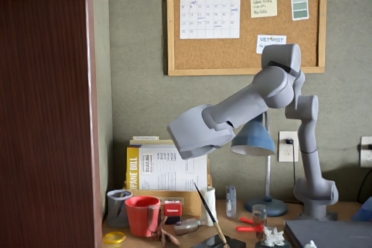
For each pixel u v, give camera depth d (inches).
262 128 39.67
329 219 44.34
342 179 52.52
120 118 55.35
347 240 37.48
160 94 54.23
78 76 10.30
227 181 54.52
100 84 48.84
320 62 50.48
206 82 53.24
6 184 10.93
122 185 56.52
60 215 10.84
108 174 52.94
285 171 53.35
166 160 49.44
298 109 36.17
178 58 52.97
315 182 43.09
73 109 10.43
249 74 52.39
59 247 10.96
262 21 51.03
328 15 50.26
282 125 52.66
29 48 10.38
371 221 43.96
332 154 52.29
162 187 49.43
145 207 40.96
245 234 42.01
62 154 10.62
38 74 10.43
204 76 53.17
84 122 10.43
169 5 52.01
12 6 10.30
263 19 50.99
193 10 51.94
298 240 37.74
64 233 10.89
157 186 49.51
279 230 42.93
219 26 51.77
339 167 52.38
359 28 49.99
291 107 36.47
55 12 10.17
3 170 10.89
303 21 50.40
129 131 55.42
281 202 50.27
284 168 53.31
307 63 50.96
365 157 51.60
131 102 54.88
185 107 54.01
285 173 53.38
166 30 53.07
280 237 36.96
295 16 50.39
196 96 53.64
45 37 10.28
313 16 50.17
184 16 52.18
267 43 51.24
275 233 37.04
